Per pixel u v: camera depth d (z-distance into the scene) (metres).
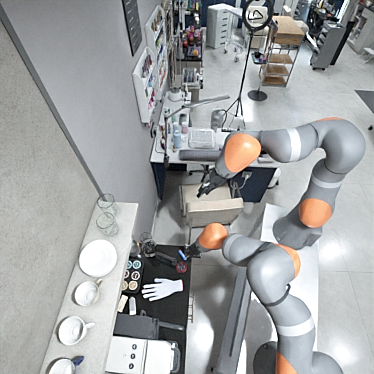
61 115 0.693
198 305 1.974
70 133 0.752
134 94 1.470
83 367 0.627
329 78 4.420
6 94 0.476
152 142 2.160
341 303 1.927
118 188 1.276
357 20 5.368
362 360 1.658
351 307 1.902
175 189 2.766
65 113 0.714
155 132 2.065
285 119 3.572
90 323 0.654
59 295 0.726
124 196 1.393
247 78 4.415
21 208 0.547
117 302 0.751
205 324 1.879
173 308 1.176
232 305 1.784
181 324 1.129
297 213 1.210
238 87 4.200
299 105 3.815
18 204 0.536
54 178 0.679
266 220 1.450
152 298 1.200
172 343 1.053
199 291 2.047
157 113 2.327
